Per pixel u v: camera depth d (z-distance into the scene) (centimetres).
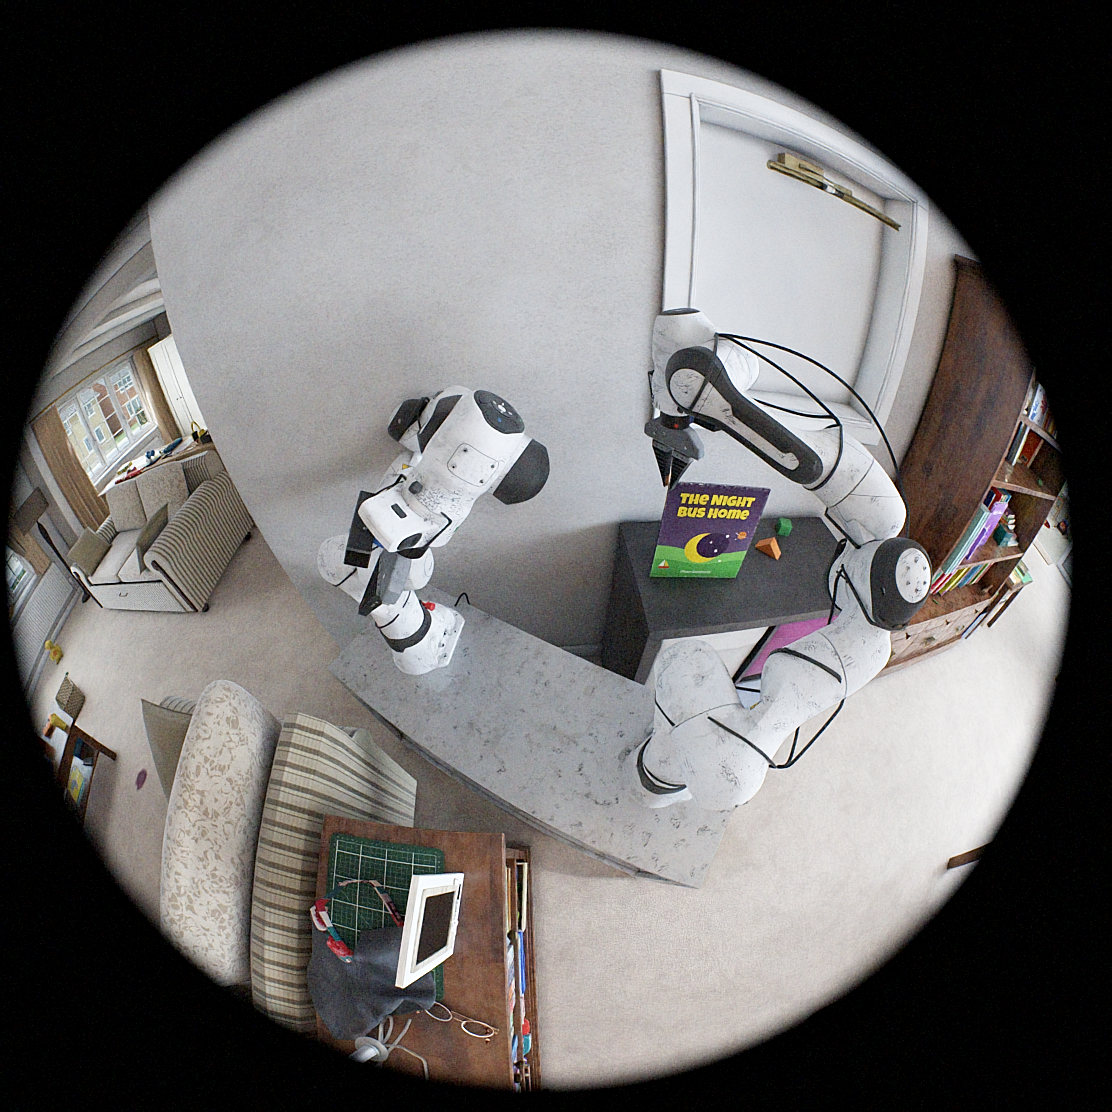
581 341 75.5
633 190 49.8
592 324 72.6
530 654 93.3
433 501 40.1
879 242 50.2
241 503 225.3
